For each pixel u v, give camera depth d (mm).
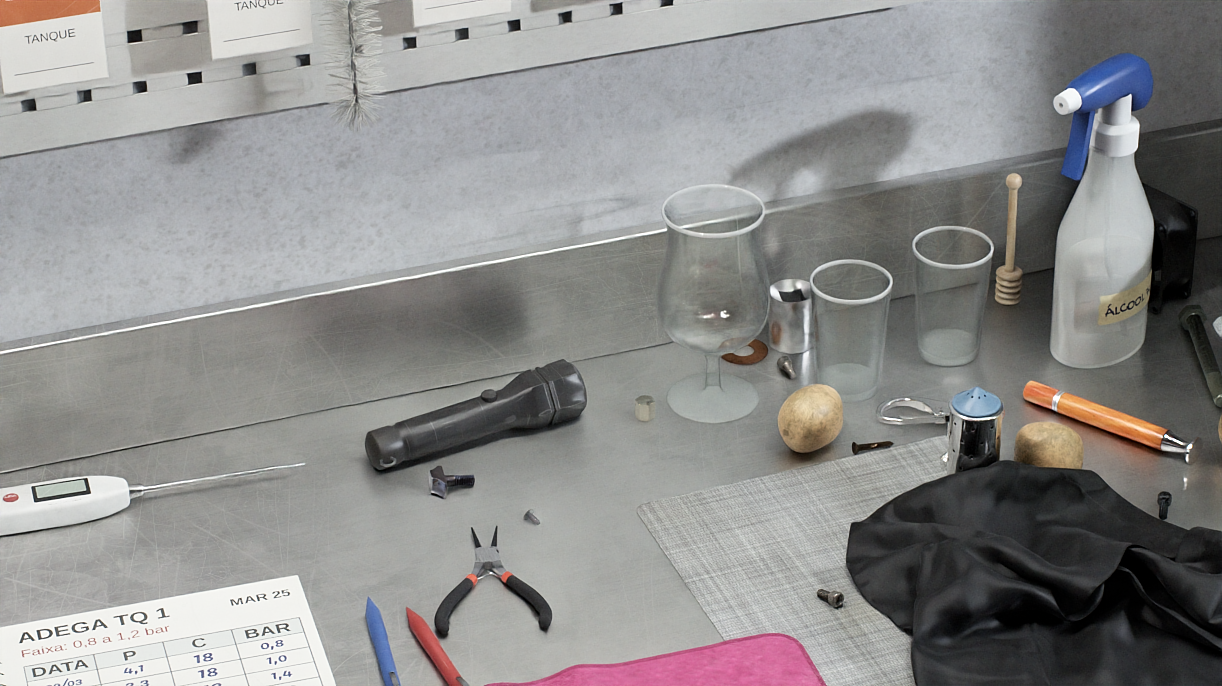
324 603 2166
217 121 2242
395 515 2254
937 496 2214
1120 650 2083
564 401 2333
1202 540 2168
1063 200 2500
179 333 2297
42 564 2210
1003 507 2218
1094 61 2464
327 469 2305
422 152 2308
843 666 2096
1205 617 2093
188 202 2265
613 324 2417
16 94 2148
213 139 2247
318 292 2321
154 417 2324
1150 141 2501
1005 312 2476
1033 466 2226
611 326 2418
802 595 2163
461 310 2366
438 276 2345
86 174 2228
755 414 2358
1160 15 2464
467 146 2318
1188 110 2517
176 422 2333
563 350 2414
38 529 2242
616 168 2369
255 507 2265
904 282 2488
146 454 2325
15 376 2270
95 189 2236
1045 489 2229
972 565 2115
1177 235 2450
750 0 2301
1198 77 2505
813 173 2429
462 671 2099
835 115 2410
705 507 2254
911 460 2301
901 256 2475
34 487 2255
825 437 2296
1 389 2271
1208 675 2075
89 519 2250
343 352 2350
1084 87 2280
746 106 2380
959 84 2433
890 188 2442
